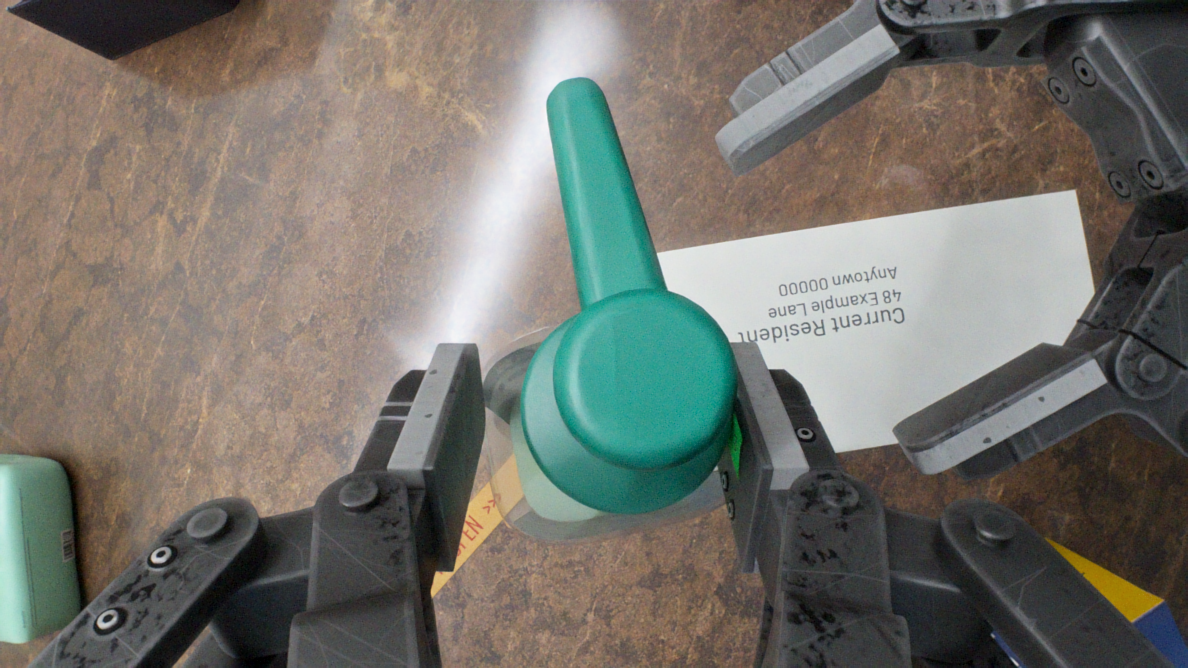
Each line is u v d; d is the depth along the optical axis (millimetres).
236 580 71
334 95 333
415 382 111
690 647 300
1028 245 276
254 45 341
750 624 296
